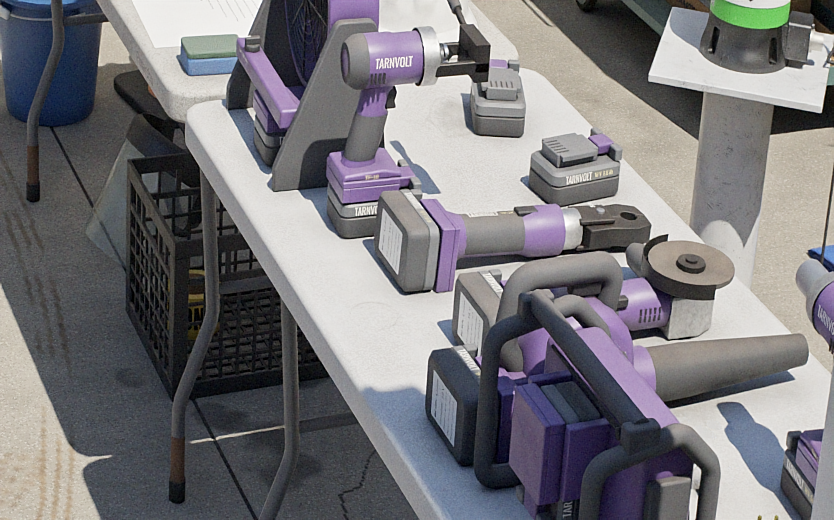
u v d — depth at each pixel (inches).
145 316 169.17
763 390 109.06
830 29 218.84
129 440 159.17
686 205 196.85
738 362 107.16
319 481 156.53
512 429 94.80
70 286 177.04
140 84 207.67
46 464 155.88
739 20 145.81
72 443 158.32
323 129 122.60
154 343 167.23
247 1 145.68
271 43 130.86
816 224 195.55
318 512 153.35
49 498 152.47
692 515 99.55
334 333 110.71
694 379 106.13
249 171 125.04
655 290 111.49
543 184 124.23
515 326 97.04
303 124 122.07
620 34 228.53
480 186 125.53
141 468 156.31
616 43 226.48
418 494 100.57
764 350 107.88
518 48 223.60
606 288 102.99
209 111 131.25
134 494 153.59
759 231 193.64
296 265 116.29
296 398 133.83
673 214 124.32
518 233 117.10
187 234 173.79
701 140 151.03
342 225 118.73
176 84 134.09
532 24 229.09
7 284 176.59
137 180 167.16
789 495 100.78
